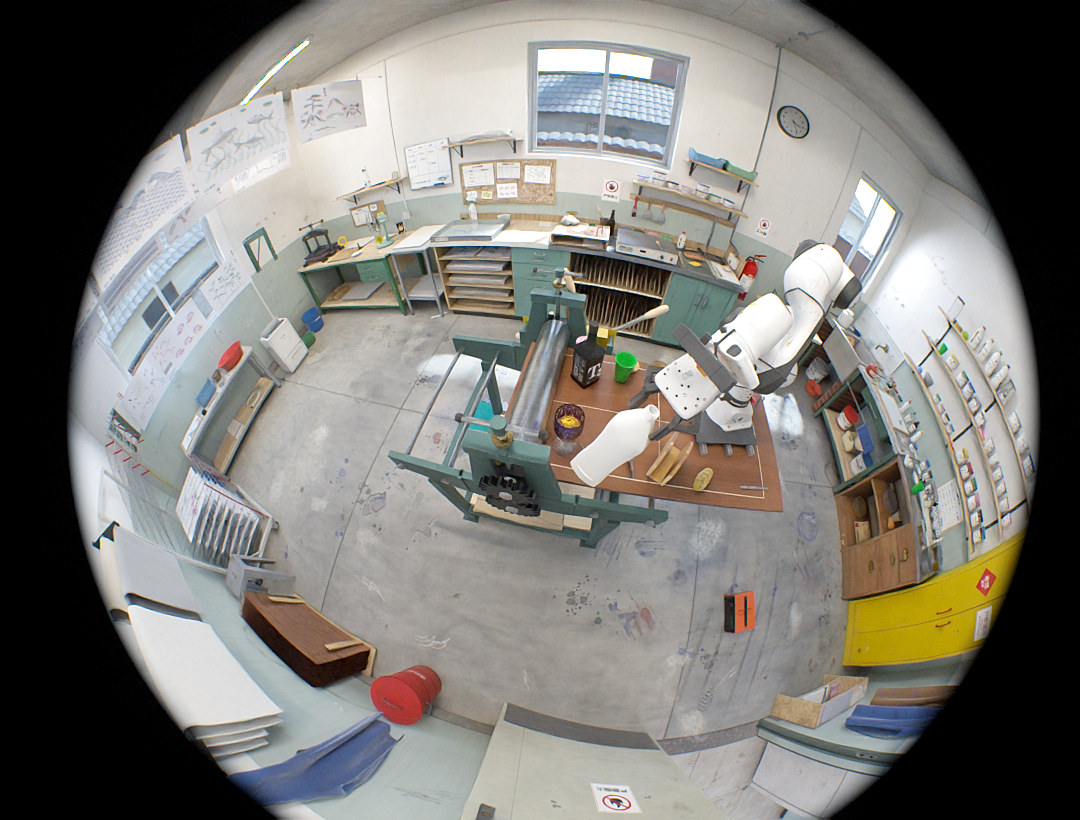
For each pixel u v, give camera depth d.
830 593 1.145
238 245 1.164
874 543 0.975
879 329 1.418
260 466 1.589
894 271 1.027
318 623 0.945
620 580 1.390
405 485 1.654
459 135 1.381
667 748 0.725
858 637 0.745
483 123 1.366
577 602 1.321
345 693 0.635
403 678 0.785
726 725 0.751
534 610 1.290
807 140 0.737
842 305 0.397
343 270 2.821
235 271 1.208
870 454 1.539
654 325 2.240
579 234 1.728
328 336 2.517
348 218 2.145
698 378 0.423
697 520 1.580
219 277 1.039
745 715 0.764
